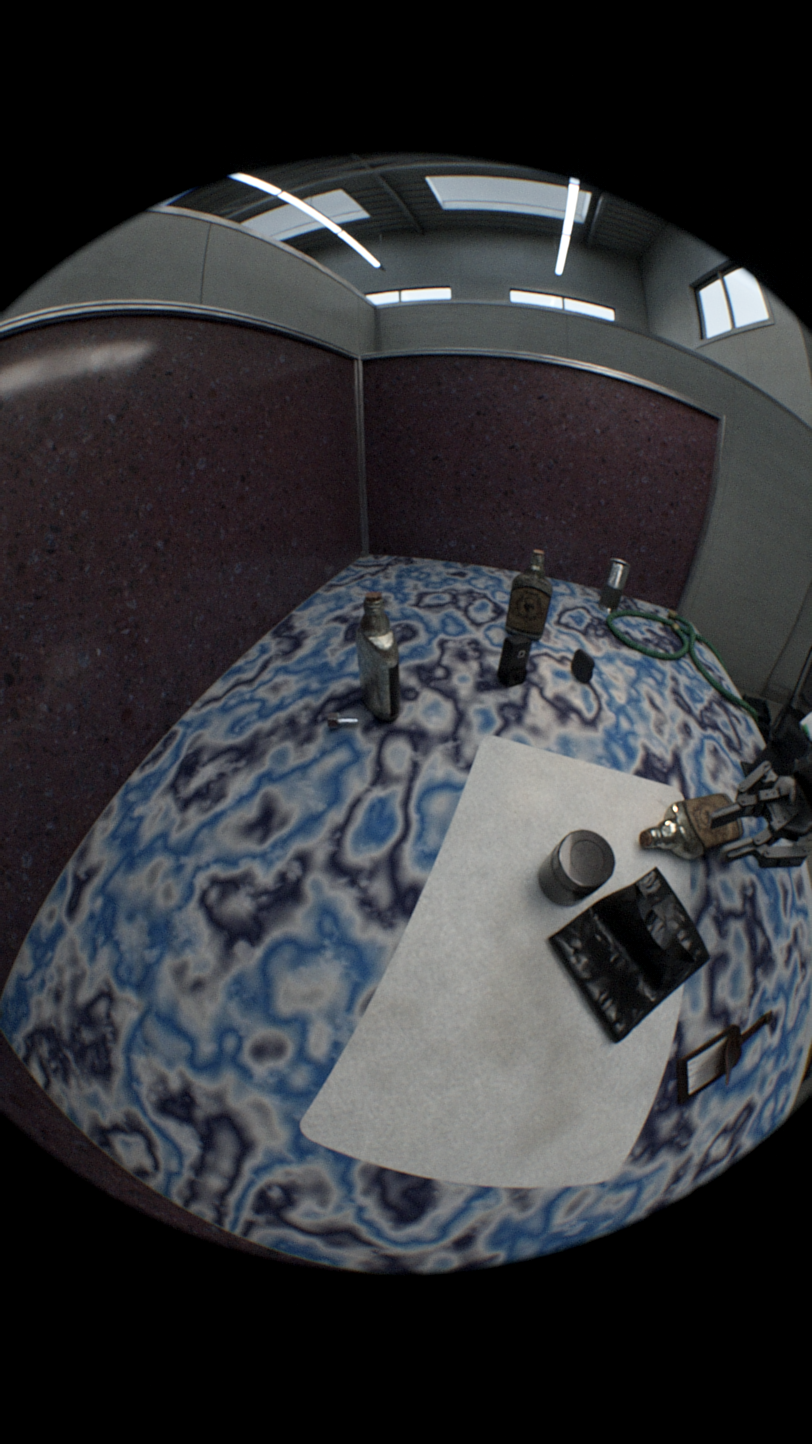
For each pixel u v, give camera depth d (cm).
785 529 102.7
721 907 27.2
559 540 93.6
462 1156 11.8
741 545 130.0
